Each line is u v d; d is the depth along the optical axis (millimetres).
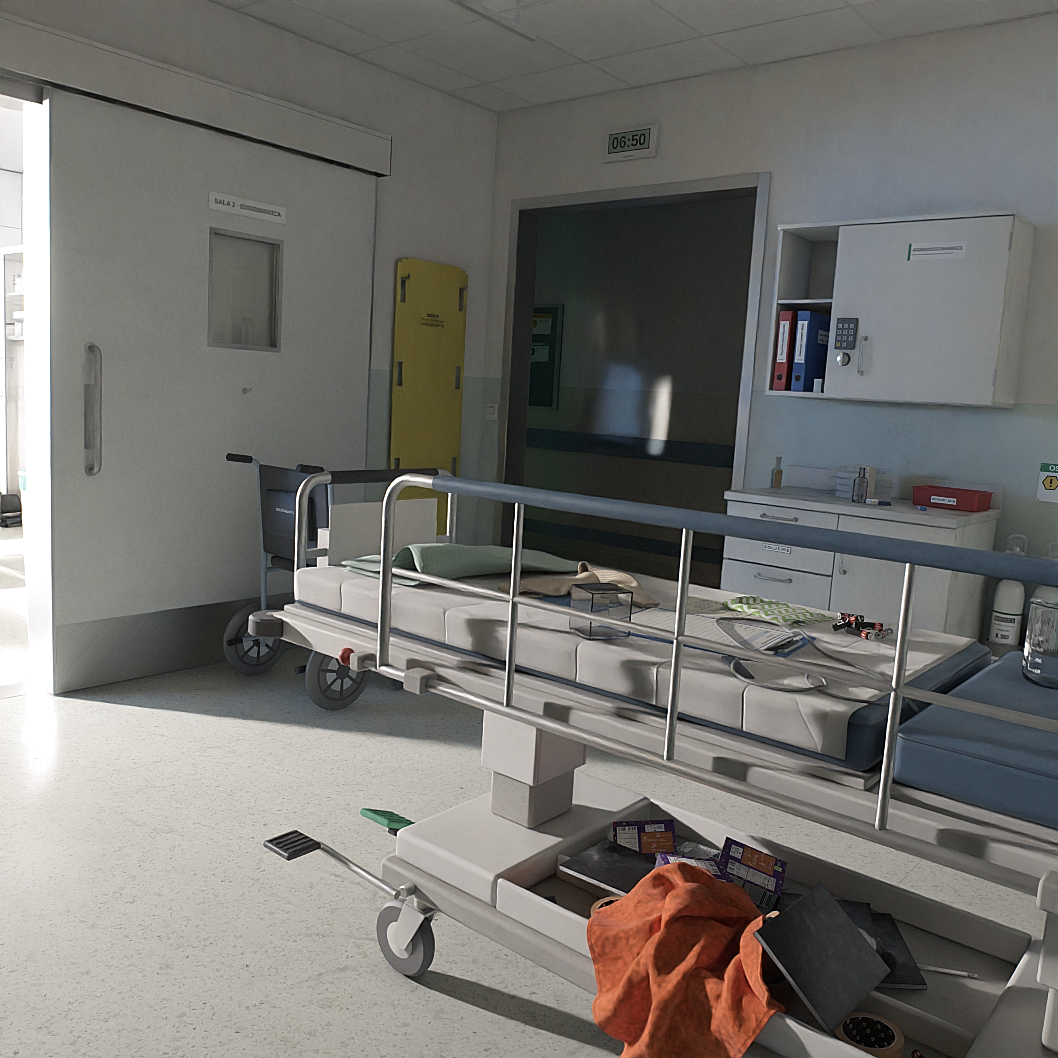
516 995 1950
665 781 3111
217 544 4017
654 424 6735
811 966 1466
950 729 1232
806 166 4001
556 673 1583
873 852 2685
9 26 3100
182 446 3832
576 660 1552
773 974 1495
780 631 1706
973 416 3648
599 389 7017
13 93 3239
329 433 4392
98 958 1984
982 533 3453
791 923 1515
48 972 1925
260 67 3954
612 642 1568
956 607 3315
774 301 3808
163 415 3751
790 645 1584
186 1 3670
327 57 4198
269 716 3492
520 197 4997
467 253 5028
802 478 4086
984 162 3559
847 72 3862
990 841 1128
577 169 4752
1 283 7585
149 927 2109
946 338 3379
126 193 3517
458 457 5132
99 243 3466
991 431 3610
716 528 1293
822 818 1227
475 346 5169
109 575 3667
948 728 1235
